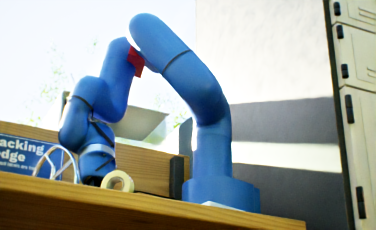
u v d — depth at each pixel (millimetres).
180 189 1661
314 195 1258
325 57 1318
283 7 1514
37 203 1039
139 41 1342
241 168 1542
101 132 1385
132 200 1073
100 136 1379
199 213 1119
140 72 1496
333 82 1282
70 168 1584
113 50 1465
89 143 1362
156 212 1084
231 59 1709
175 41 1315
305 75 1371
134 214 1087
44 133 1591
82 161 1339
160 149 2401
